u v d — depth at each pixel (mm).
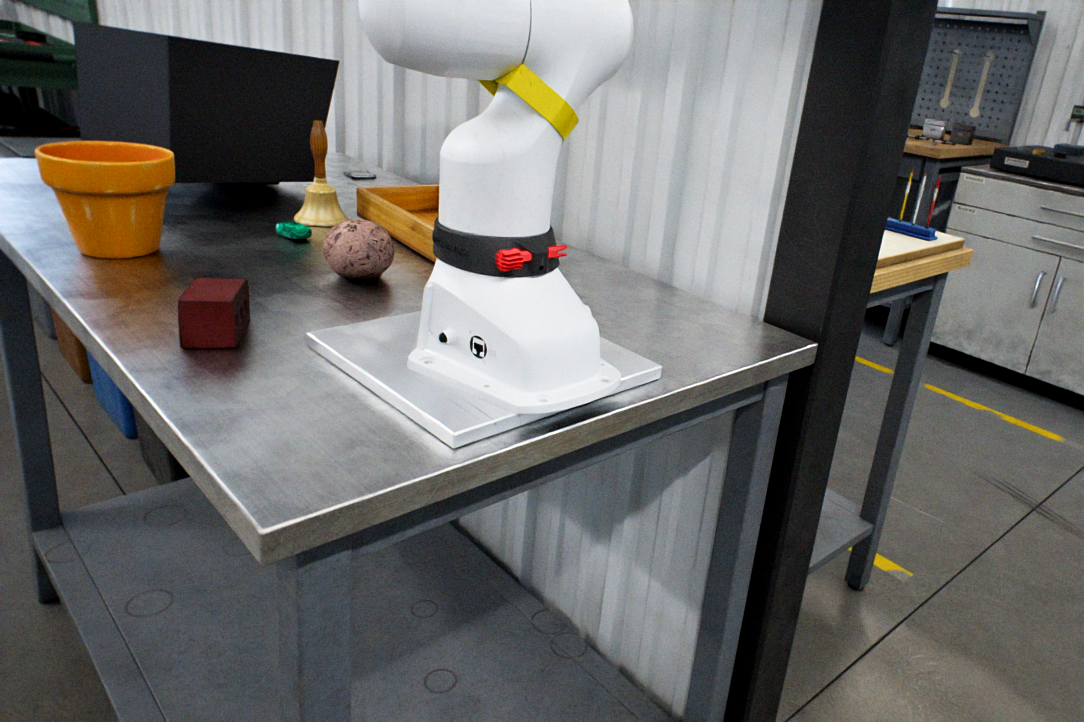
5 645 1612
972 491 2541
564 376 771
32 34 3288
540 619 1543
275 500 605
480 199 759
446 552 1698
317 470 648
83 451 2229
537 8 714
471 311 773
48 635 1635
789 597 1234
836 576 2060
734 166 1133
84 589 1503
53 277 972
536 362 751
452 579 1622
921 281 1686
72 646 1613
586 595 1542
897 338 3810
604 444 854
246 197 1415
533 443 731
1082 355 3147
